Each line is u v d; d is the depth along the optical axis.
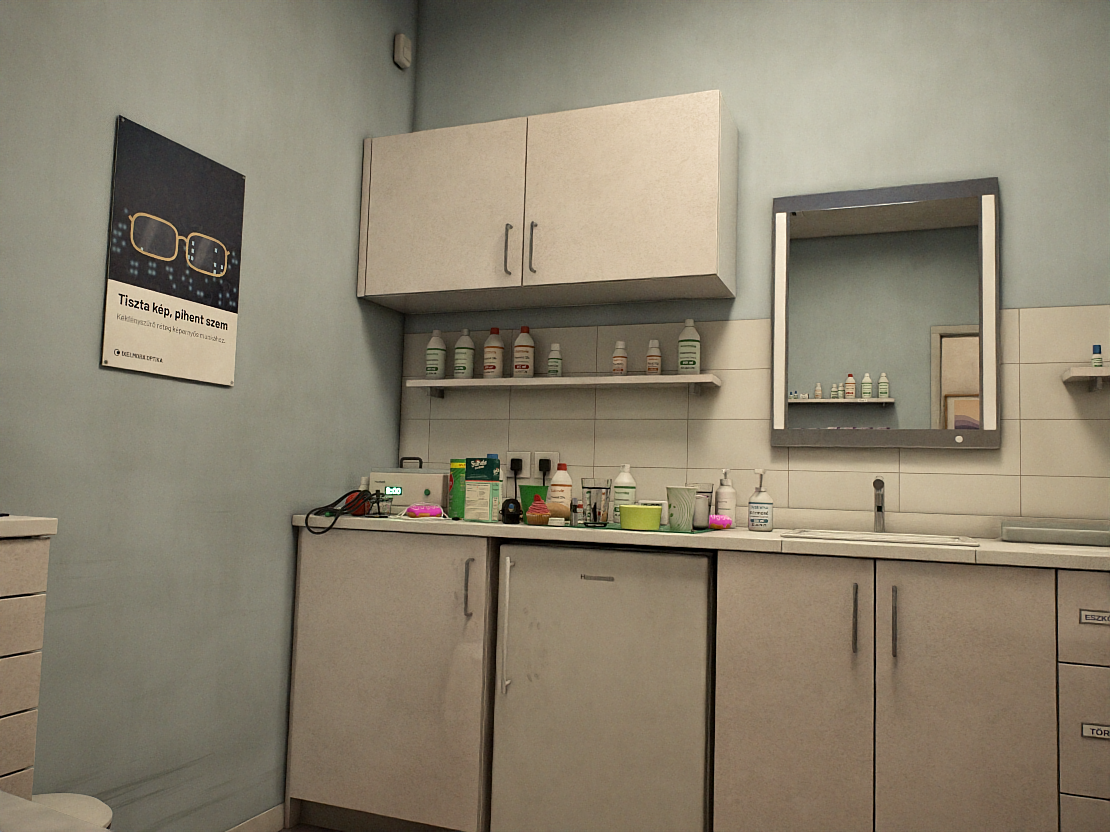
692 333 2.568
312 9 2.565
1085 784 1.731
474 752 2.223
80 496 1.839
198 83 2.148
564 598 2.183
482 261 2.610
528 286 2.562
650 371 2.609
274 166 2.409
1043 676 1.772
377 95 2.886
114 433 1.918
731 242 2.548
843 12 2.569
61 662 1.797
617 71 2.822
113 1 1.915
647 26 2.795
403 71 3.037
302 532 2.472
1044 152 2.342
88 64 1.856
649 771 2.070
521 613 2.222
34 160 1.740
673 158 2.413
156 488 2.027
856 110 2.533
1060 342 2.289
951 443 2.340
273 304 2.406
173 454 2.074
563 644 2.174
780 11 2.639
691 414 2.638
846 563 1.929
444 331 2.983
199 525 2.152
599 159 2.495
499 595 2.250
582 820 2.121
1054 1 2.362
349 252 2.739
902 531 2.386
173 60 2.073
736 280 2.624
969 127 2.417
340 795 2.358
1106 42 2.308
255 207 2.338
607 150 2.488
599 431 2.742
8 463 1.690
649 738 2.076
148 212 1.993
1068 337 2.283
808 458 2.501
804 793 1.923
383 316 2.920
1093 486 2.235
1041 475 2.281
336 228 2.676
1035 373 2.304
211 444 2.189
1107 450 2.230
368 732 2.342
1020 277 2.340
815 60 2.588
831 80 2.566
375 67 2.874
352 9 2.753
